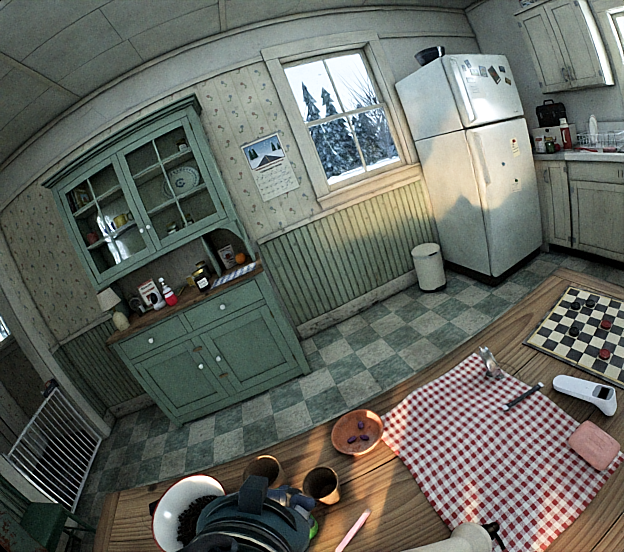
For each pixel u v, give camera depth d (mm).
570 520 189
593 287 566
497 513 265
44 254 1505
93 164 1265
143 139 1335
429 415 494
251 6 1303
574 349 448
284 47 1652
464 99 1431
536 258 2049
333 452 497
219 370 1694
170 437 1641
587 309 515
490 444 379
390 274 2420
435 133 1826
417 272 2293
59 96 1086
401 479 393
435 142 1879
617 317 436
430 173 2126
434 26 1899
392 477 403
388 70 1913
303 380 1852
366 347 1949
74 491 1164
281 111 1815
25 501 586
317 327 2339
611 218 1295
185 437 1613
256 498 128
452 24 1931
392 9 1747
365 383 1627
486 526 235
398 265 2419
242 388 1777
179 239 1566
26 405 1649
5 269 1272
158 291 1729
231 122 1739
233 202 1901
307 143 1919
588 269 1587
